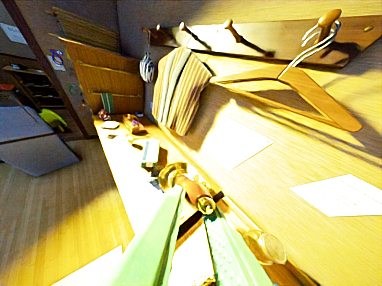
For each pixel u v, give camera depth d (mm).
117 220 919
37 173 1011
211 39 357
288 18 236
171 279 271
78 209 915
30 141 814
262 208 422
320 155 262
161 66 515
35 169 974
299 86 210
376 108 193
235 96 371
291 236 371
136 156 601
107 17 853
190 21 412
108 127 729
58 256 698
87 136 1556
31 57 1594
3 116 711
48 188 984
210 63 403
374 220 231
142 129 776
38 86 1681
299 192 315
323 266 327
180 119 527
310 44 215
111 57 644
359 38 178
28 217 806
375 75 185
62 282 623
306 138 272
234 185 493
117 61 673
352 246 268
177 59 420
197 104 446
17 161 839
